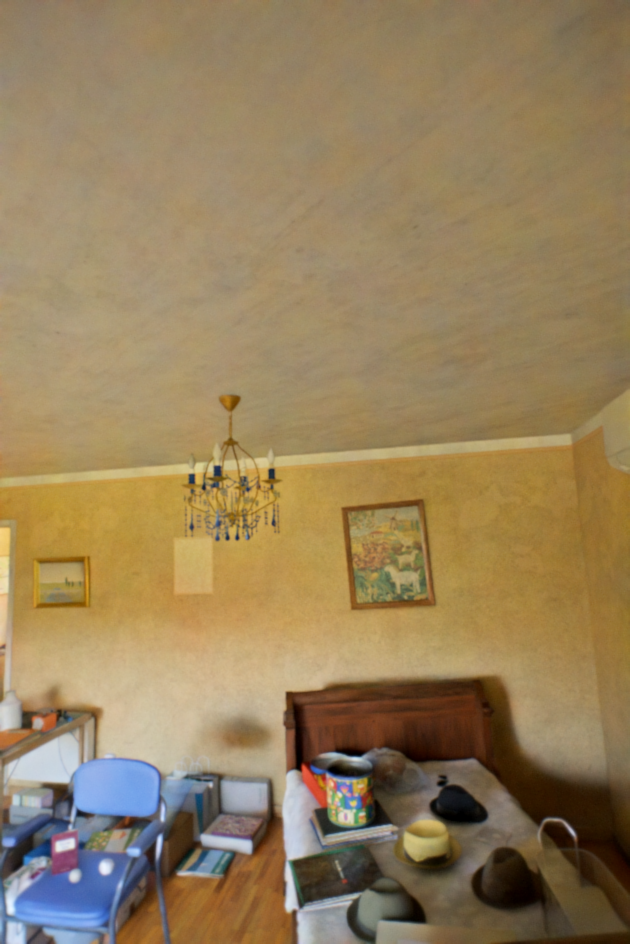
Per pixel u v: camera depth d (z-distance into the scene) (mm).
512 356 1848
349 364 1862
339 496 3653
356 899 1794
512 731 3230
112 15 612
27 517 4204
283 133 799
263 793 3419
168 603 3842
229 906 2632
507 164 886
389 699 2994
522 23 642
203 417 2541
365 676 3466
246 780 3481
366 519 3570
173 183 899
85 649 3947
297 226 1036
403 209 996
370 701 2992
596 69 711
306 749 2946
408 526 3503
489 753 2884
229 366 1831
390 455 3606
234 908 2616
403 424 2881
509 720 3241
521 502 3380
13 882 2350
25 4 596
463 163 880
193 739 3676
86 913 1925
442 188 941
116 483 4061
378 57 680
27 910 1962
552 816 3126
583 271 1263
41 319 1402
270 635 3643
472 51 677
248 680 3639
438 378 2069
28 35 632
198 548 3842
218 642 3721
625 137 836
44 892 2041
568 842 3056
